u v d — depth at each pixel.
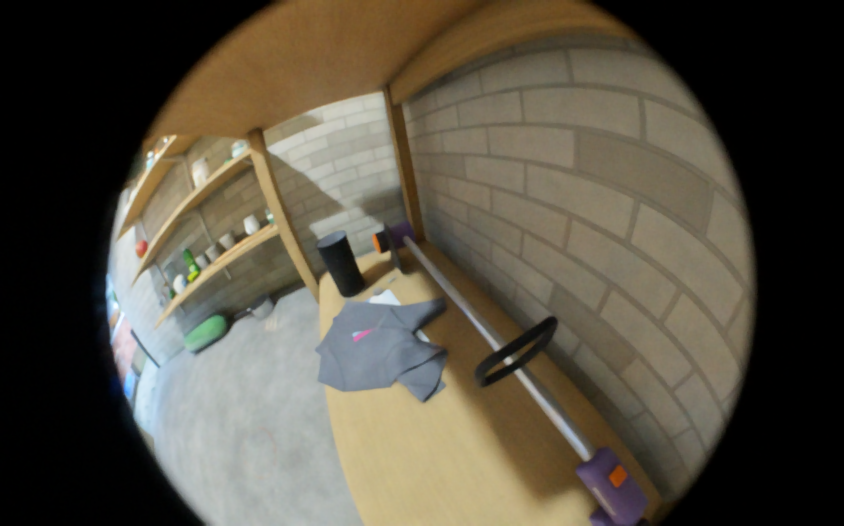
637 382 0.214
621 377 0.254
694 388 0.081
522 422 0.303
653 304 0.176
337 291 0.690
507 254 0.503
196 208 0.519
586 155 0.201
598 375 0.315
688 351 0.108
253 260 0.907
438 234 0.887
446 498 0.218
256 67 0.083
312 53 0.136
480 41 0.137
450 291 0.457
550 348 0.458
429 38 0.187
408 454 0.290
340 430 0.329
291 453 0.391
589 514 0.110
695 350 0.094
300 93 0.286
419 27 0.141
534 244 0.399
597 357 0.313
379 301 0.615
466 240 0.677
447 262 0.723
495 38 0.117
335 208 1.014
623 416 0.243
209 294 0.802
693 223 0.080
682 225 0.099
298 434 0.446
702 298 0.084
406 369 0.412
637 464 0.135
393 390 0.396
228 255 0.632
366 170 0.973
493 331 0.356
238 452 0.333
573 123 0.187
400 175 0.709
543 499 0.177
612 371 0.276
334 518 0.248
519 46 0.149
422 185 0.825
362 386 0.403
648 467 0.125
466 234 0.661
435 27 0.145
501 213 0.458
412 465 0.272
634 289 0.207
